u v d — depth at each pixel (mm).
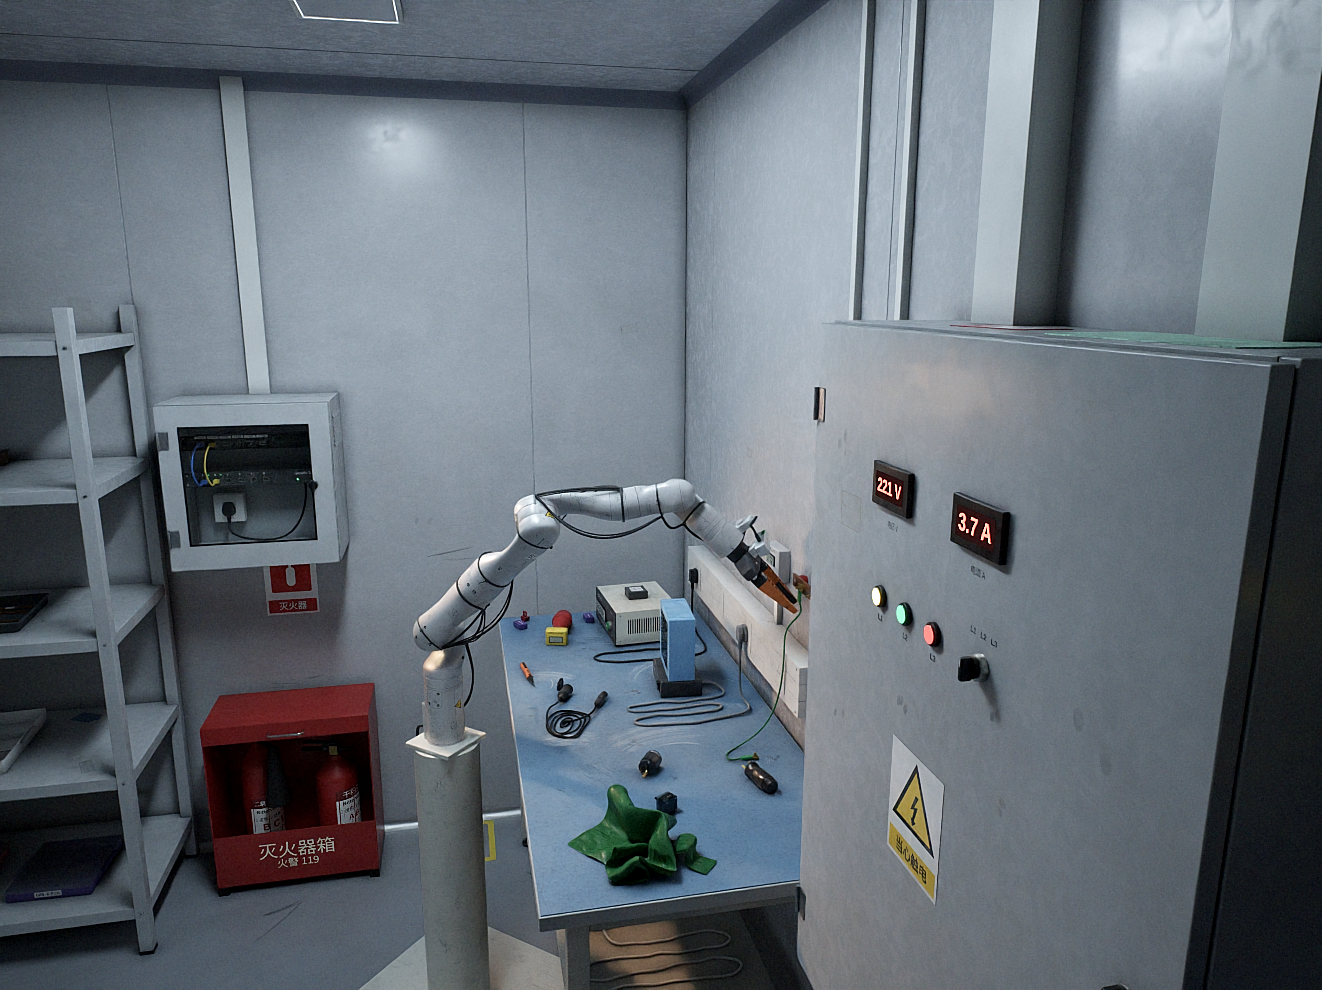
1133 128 1033
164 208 2675
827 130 1862
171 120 2633
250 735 2767
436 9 2034
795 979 2286
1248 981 732
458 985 2324
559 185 2898
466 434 2998
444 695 2191
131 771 2505
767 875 1679
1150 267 1017
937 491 1059
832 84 1828
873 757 1261
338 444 2820
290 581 2975
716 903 1636
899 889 1201
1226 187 840
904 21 1532
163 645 2889
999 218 1190
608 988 2188
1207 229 863
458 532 3060
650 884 1653
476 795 2265
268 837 2850
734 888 1642
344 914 2777
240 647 2985
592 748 2143
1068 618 838
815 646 1454
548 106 2842
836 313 1859
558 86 2799
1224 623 665
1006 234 1176
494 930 2690
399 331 2887
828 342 1350
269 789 2846
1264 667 667
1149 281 1019
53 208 2615
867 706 1273
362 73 2638
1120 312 1066
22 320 2657
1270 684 672
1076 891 844
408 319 2885
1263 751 684
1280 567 651
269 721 2786
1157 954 746
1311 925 734
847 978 1387
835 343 1325
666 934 2372
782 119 2108
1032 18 1105
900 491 1130
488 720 3222
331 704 2901
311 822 3115
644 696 2418
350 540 2990
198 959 2589
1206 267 867
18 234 2610
